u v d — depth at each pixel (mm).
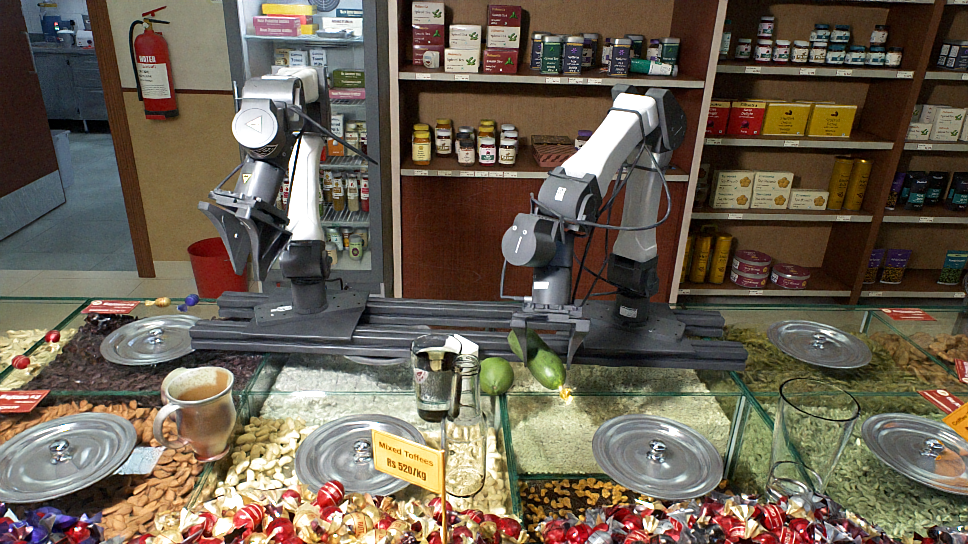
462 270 2654
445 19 2681
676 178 2499
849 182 3313
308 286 1167
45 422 954
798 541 584
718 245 3379
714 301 3524
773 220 3256
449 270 2651
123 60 3120
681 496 857
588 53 2513
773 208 3313
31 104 4280
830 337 1308
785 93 3321
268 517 575
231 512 588
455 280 2670
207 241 3404
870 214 3276
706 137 3070
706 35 2355
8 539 639
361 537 559
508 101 2825
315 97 1103
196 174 3355
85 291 3374
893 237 3674
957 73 3005
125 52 3106
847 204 3333
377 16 2584
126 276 3564
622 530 637
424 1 2650
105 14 3025
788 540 585
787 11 3163
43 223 4297
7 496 816
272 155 851
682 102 2586
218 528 574
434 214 2553
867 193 3325
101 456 905
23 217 4181
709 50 2326
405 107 2724
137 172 3337
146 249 3492
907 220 3289
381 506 654
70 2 6925
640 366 1156
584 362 1155
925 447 984
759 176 3248
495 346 1146
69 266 3663
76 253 3842
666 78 2396
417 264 2634
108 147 6343
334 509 582
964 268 3775
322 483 859
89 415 975
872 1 2862
